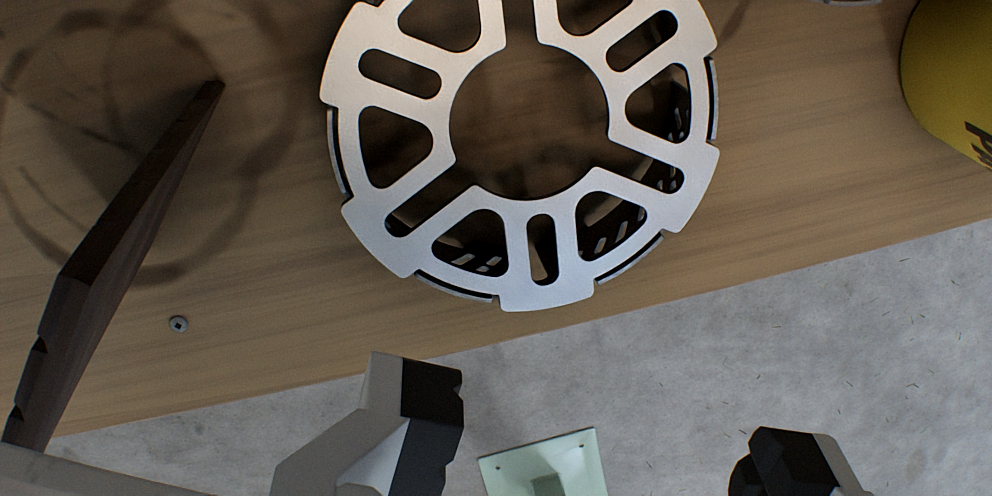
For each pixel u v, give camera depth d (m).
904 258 1.411
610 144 0.323
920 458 1.615
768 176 0.339
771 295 1.394
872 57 0.325
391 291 0.333
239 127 0.299
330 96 0.257
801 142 0.335
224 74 0.291
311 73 0.296
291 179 0.310
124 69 0.284
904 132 0.341
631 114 0.320
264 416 1.339
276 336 0.334
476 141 0.315
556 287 0.295
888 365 1.499
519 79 0.308
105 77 0.284
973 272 1.450
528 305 0.296
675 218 0.291
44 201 0.297
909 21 0.319
